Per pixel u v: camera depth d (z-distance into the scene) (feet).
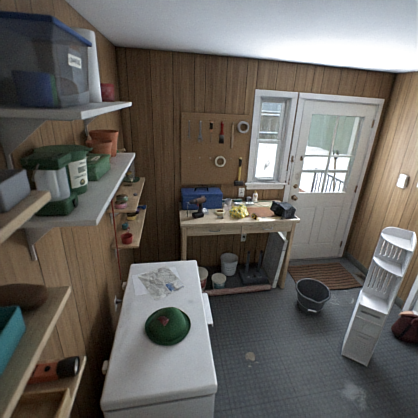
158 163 8.670
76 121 4.075
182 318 4.328
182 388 3.525
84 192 2.956
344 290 9.705
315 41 5.257
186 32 5.193
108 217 6.054
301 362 6.907
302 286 9.019
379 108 9.332
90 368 4.485
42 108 2.114
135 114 7.958
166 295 5.164
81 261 4.177
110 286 6.098
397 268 6.029
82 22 4.426
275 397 6.046
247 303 8.839
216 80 8.006
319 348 7.333
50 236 3.120
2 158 2.245
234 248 10.575
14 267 2.385
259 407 5.829
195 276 5.762
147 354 3.965
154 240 9.759
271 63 8.104
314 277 10.318
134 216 7.637
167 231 9.713
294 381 6.420
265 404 5.893
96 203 2.705
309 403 5.953
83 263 4.270
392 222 9.260
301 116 8.957
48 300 1.897
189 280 5.626
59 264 3.353
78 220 2.335
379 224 9.855
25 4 2.635
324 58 7.128
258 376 6.498
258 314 8.407
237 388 6.199
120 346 4.066
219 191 8.917
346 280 10.233
